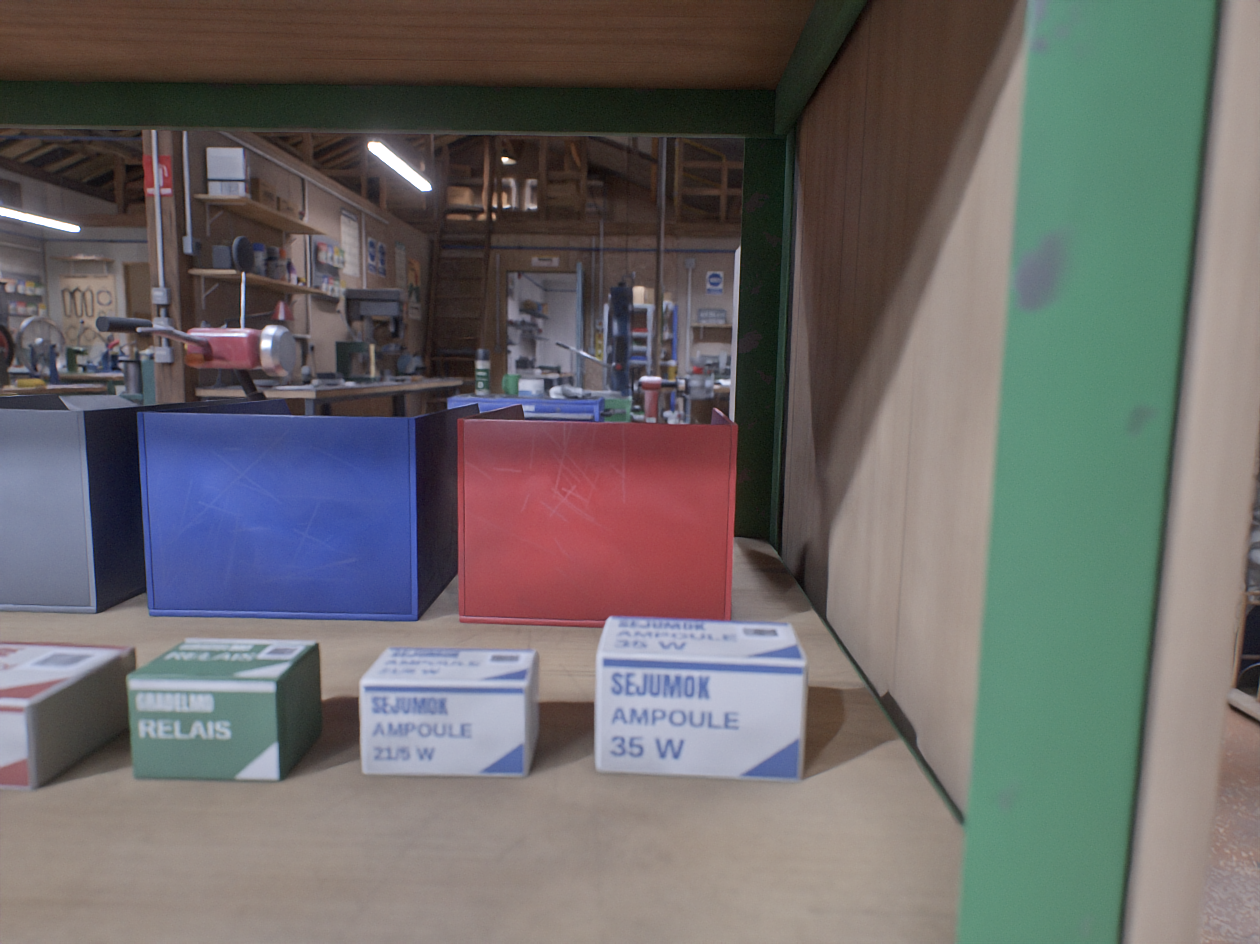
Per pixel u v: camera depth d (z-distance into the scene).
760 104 0.617
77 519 0.428
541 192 8.908
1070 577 0.165
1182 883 0.173
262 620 0.430
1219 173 0.155
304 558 0.428
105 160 9.350
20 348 5.935
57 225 8.379
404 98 0.623
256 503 0.424
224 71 0.599
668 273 8.963
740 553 0.608
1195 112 0.153
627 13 0.487
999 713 0.169
